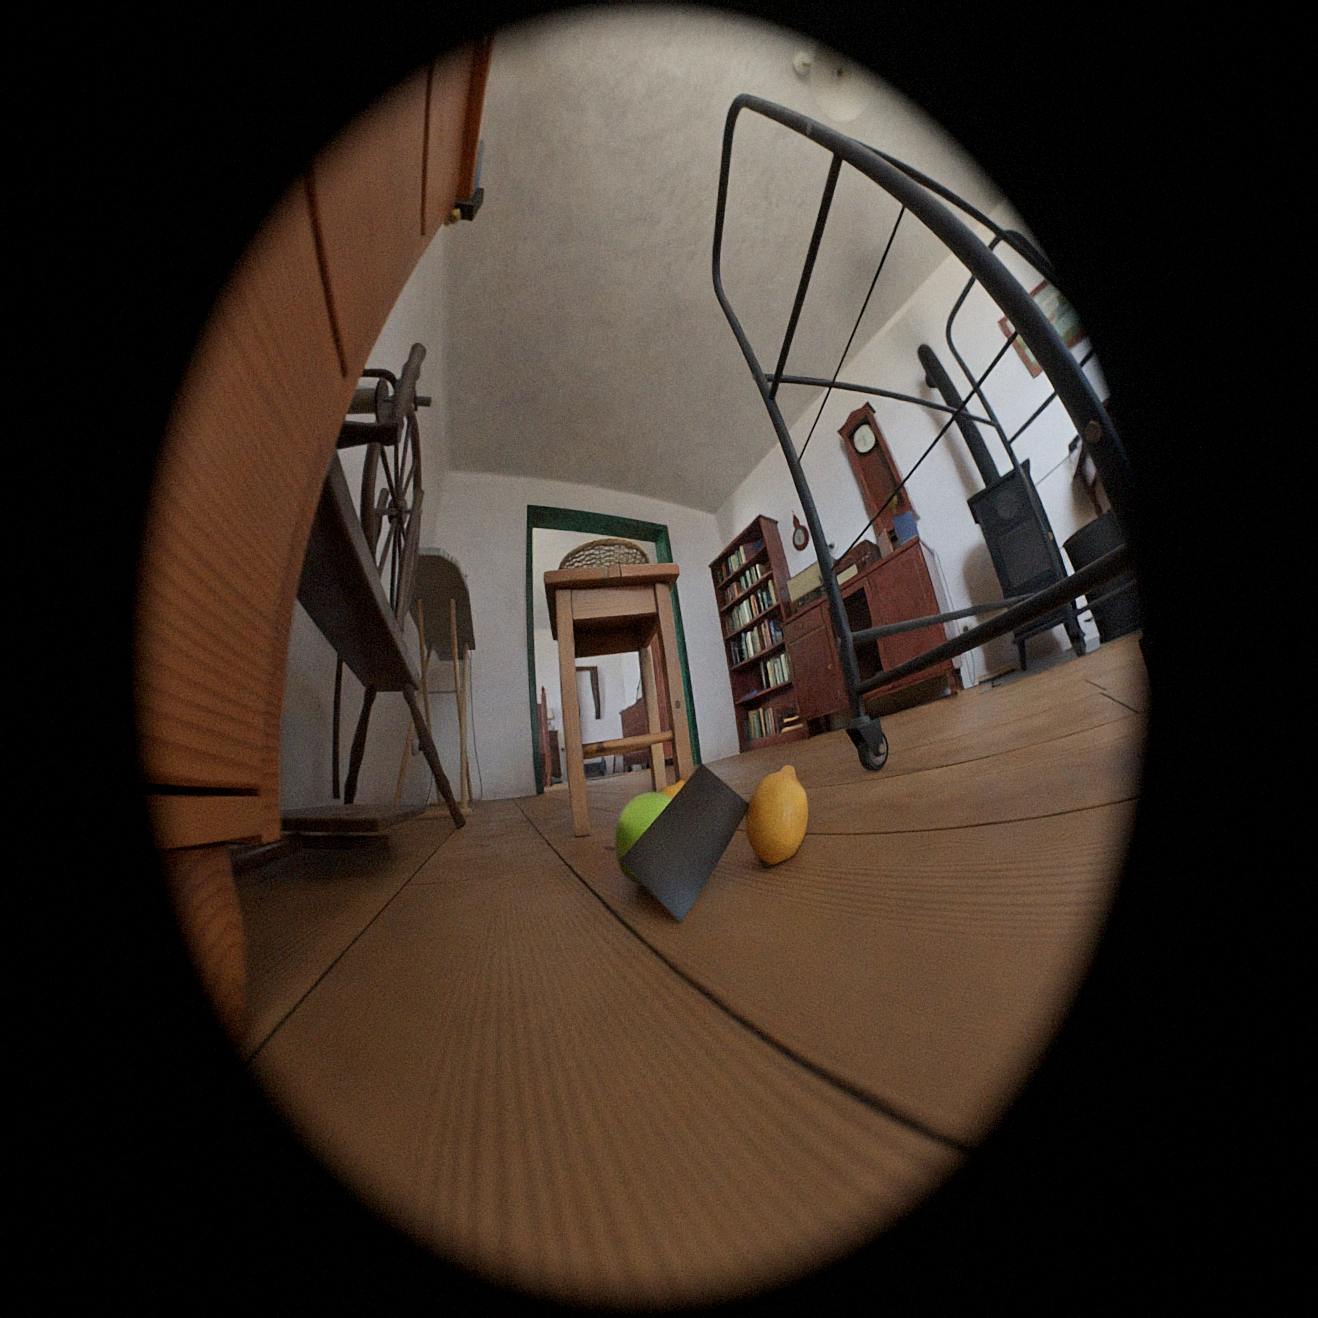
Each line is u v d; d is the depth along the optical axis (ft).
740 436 9.433
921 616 4.905
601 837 1.882
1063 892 0.201
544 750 12.722
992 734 1.149
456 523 8.214
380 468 3.325
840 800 1.339
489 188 3.046
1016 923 0.230
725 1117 0.208
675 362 7.014
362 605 1.465
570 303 5.327
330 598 1.316
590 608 2.342
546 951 0.621
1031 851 0.322
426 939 0.625
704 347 6.680
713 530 12.831
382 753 3.725
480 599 8.112
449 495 8.273
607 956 0.590
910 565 5.062
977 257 0.411
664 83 2.127
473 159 0.760
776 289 5.294
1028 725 0.944
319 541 1.018
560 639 2.216
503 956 0.592
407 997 0.394
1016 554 2.903
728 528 12.378
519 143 2.591
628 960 0.566
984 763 0.866
